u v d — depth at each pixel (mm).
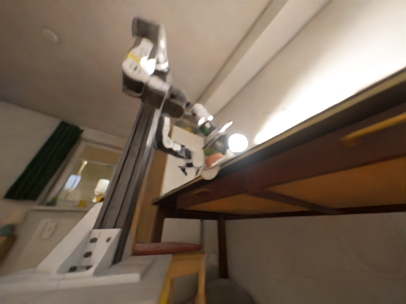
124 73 373
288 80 1223
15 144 2209
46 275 247
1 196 1949
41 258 1852
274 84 1342
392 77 189
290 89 1178
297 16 1210
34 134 2372
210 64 1771
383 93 196
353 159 215
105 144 2974
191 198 590
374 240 620
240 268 1080
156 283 220
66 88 2114
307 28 1231
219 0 1313
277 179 300
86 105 2379
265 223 1014
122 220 325
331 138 245
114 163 2954
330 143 243
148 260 334
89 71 1885
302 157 272
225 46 1609
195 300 847
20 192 1907
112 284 223
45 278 230
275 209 664
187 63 1763
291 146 298
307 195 395
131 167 389
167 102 422
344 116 227
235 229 1217
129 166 390
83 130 2670
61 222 2061
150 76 401
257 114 1408
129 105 2355
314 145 262
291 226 877
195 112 461
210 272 1320
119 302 167
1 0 1350
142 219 1733
